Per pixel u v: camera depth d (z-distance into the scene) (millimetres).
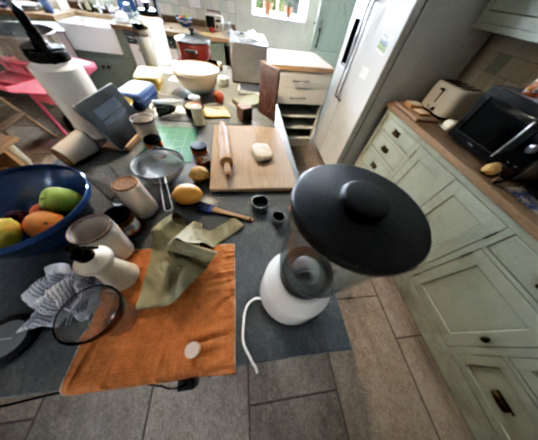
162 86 1164
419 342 1279
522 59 1154
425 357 1228
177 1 2318
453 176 1081
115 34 2126
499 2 1039
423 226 171
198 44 1202
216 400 993
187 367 367
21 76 1402
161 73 1170
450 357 1123
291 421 977
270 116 1041
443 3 1099
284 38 2712
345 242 149
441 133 1221
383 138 1605
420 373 1171
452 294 1110
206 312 430
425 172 1253
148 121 670
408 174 1381
